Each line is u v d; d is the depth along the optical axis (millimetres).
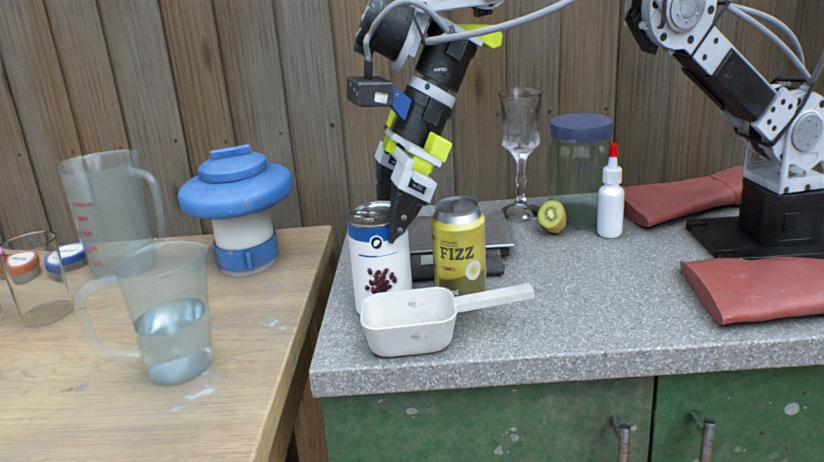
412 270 802
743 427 691
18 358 756
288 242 1013
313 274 898
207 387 668
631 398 680
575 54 1064
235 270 904
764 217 778
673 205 903
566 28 1051
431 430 698
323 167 1139
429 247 842
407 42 639
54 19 1057
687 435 696
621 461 657
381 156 741
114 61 1080
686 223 877
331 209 1166
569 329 673
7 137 1125
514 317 704
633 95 1083
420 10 628
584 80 1078
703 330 649
